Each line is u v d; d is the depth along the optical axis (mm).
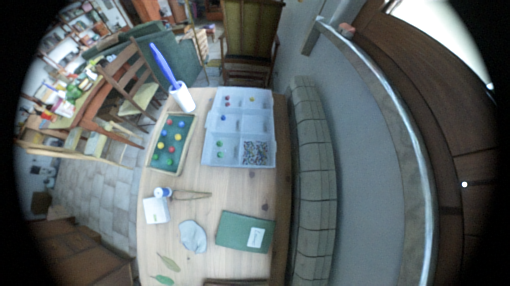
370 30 135
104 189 644
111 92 741
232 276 191
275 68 1179
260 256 221
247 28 697
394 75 129
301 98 327
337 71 251
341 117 262
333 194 223
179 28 1195
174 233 207
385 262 77
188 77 929
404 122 80
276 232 248
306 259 186
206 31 1394
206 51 1078
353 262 136
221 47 882
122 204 667
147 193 225
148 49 481
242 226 235
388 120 104
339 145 271
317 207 222
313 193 237
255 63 1105
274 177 293
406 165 77
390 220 101
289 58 680
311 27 272
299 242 223
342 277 140
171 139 276
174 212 226
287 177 297
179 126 282
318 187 236
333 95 288
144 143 913
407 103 115
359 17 145
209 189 261
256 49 949
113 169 743
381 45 126
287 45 708
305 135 291
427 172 61
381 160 143
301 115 315
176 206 232
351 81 207
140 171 821
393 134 98
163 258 173
